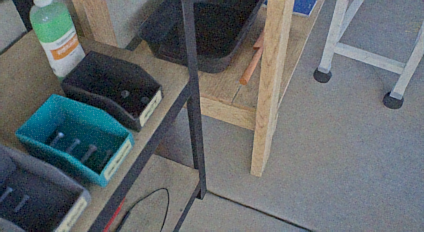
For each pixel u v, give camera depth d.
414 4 1.874
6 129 0.727
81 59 0.793
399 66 1.295
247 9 1.484
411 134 1.355
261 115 1.025
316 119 1.416
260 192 1.225
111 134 0.699
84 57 0.744
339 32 1.360
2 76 0.826
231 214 1.178
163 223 1.037
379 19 1.804
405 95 1.479
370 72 1.570
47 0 0.672
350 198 1.200
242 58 1.316
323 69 1.475
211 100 1.218
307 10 1.468
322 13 1.852
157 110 0.745
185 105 1.298
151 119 0.730
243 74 1.179
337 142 1.344
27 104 0.768
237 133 1.385
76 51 0.772
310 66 1.607
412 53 1.232
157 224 1.039
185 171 1.148
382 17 1.814
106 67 0.773
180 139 1.376
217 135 1.383
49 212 0.605
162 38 1.393
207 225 1.157
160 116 0.735
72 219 0.583
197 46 1.361
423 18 1.798
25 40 0.907
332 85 1.529
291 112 1.442
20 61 0.857
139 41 1.561
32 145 0.630
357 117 1.415
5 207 0.613
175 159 1.320
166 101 0.760
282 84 1.226
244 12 1.488
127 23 1.393
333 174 1.259
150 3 1.502
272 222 1.156
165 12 1.383
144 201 1.086
